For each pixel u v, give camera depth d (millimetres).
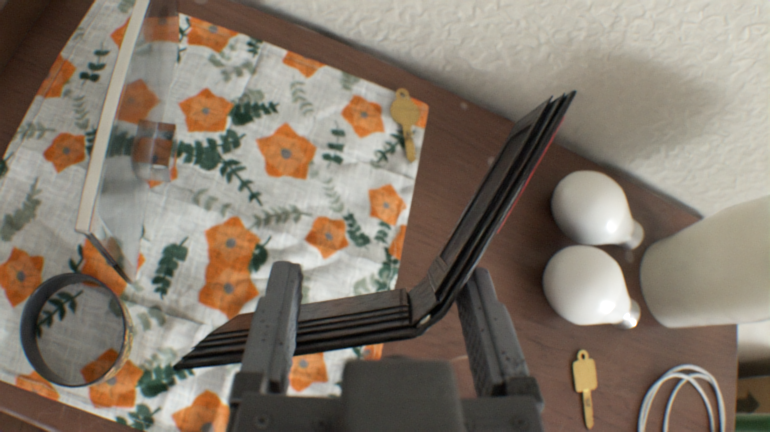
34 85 281
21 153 264
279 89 347
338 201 337
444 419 94
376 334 168
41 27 293
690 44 305
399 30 376
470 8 337
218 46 339
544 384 351
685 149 412
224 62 337
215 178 309
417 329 166
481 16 342
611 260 340
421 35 375
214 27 343
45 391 232
